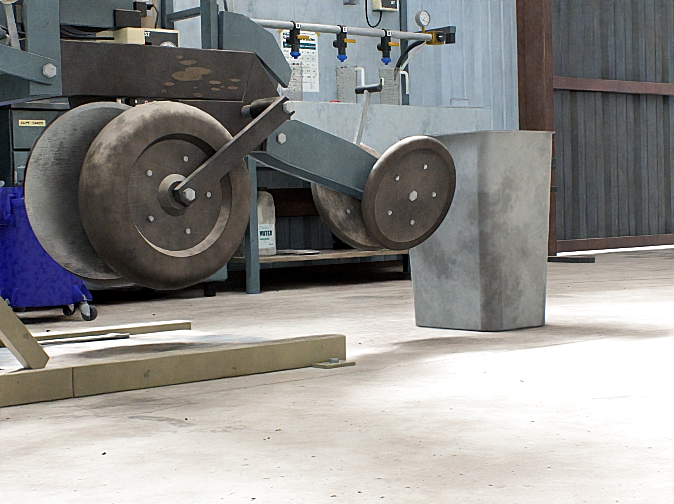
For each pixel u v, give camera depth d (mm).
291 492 1561
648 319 3612
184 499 1540
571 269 6234
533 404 2177
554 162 6982
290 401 2287
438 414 2102
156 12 5492
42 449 1891
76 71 2729
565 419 2021
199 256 2776
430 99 6833
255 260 5119
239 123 2999
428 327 3555
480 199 3360
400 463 1716
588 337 3192
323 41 6056
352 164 3196
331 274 6281
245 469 1706
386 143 5560
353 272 6402
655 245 8252
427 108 5713
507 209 3381
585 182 7887
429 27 6823
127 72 2808
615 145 8068
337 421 2062
